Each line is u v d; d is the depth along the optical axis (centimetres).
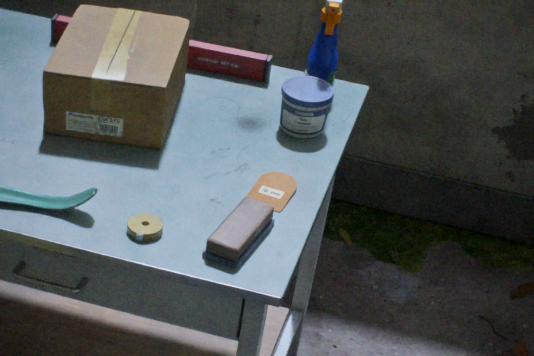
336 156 181.4
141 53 177.0
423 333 255.7
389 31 257.3
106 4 272.1
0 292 227.6
